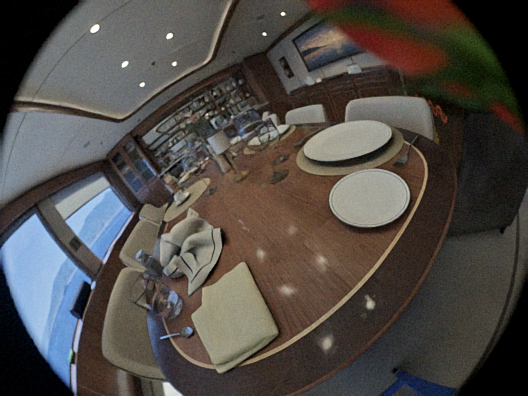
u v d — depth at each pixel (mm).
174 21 671
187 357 178
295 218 341
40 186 569
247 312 201
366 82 1411
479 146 203
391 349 385
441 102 320
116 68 720
